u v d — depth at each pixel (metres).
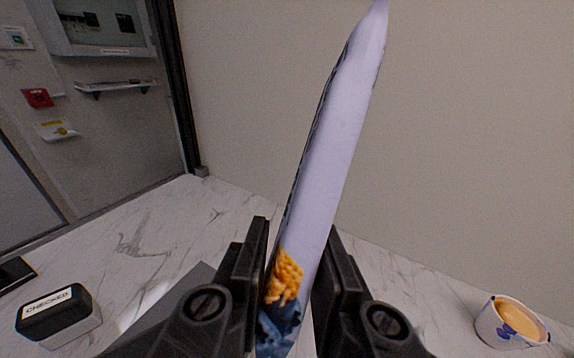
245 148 0.505
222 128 0.509
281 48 0.355
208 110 0.503
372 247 0.451
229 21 0.375
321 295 0.069
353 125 0.071
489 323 0.303
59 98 1.170
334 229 0.084
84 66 1.214
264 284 0.084
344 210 0.455
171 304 0.318
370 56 0.072
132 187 1.706
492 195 0.313
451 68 0.268
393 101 0.315
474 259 0.372
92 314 0.273
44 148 1.187
